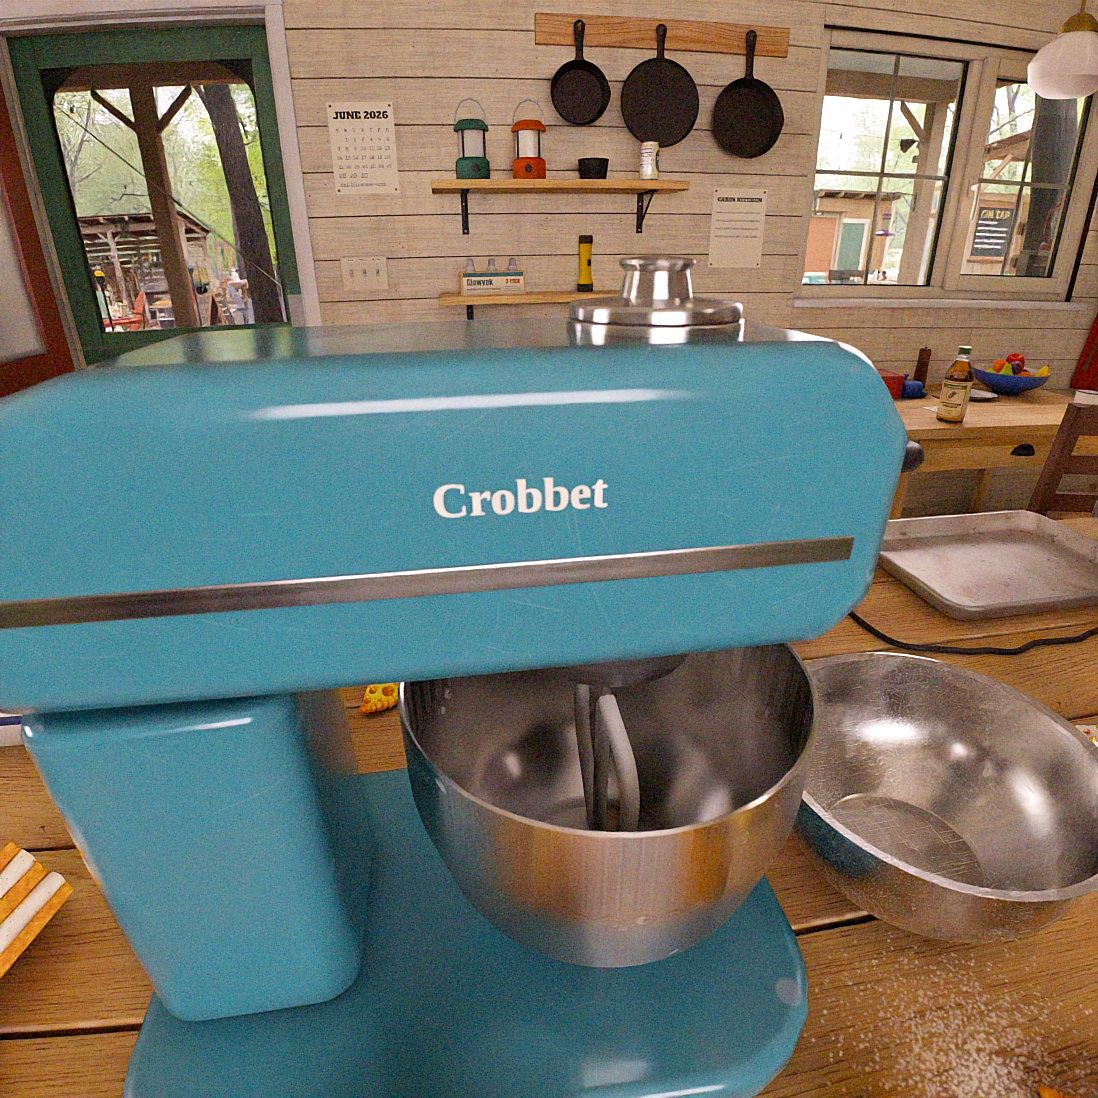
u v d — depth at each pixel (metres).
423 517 0.196
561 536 0.206
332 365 0.183
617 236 2.306
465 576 0.206
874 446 0.210
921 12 2.116
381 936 0.341
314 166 2.065
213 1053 0.284
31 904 0.344
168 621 0.198
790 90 2.182
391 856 0.389
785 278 2.460
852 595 0.236
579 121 2.080
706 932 0.275
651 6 2.007
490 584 0.209
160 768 0.227
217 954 0.275
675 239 2.340
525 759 0.412
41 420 0.169
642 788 0.405
